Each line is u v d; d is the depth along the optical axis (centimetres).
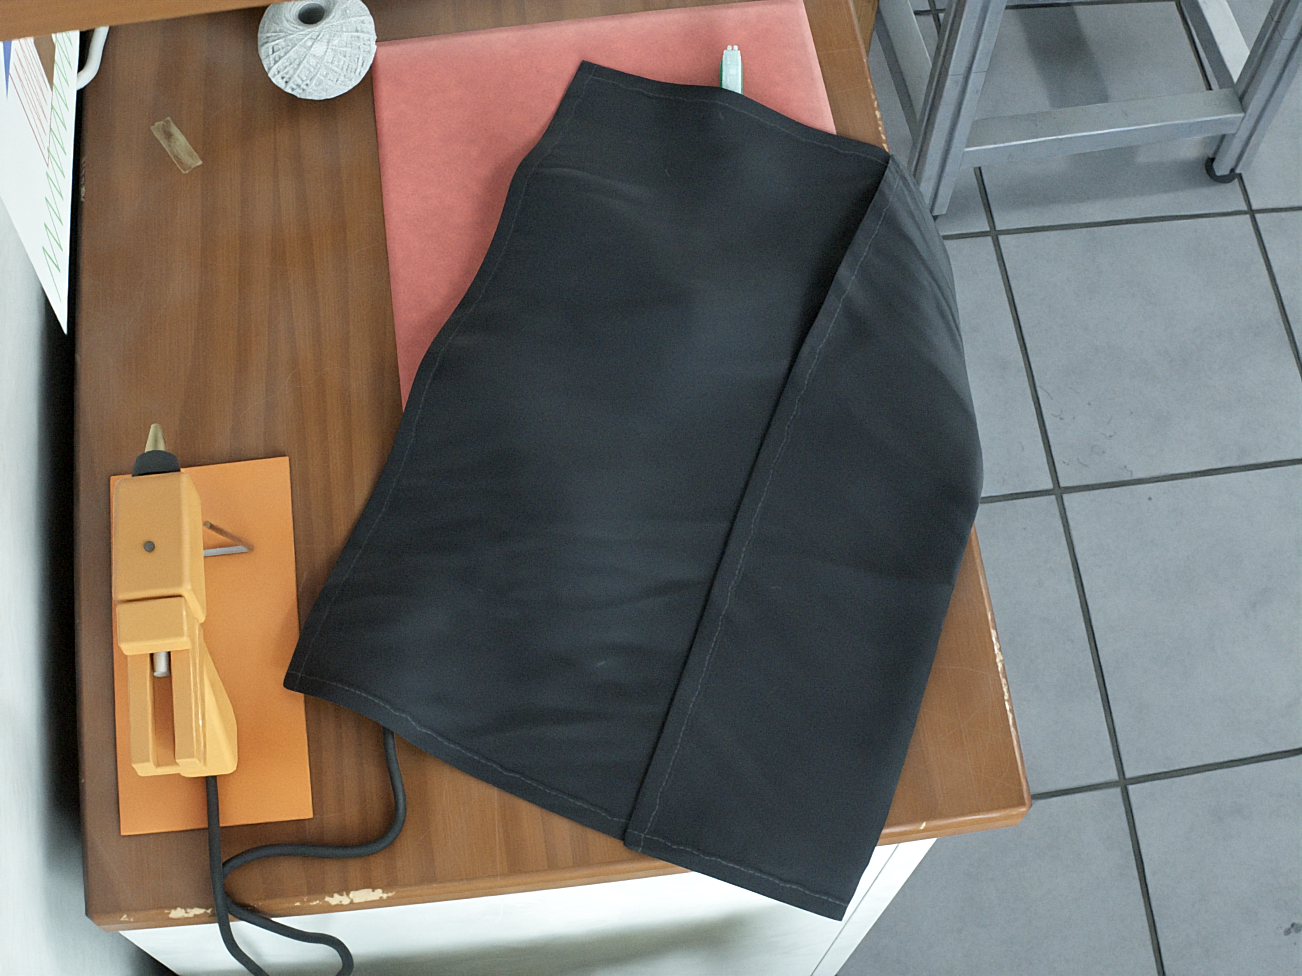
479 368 82.2
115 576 68.5
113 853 74.8
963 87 173.4
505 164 89.8
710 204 88.5
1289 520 181.9
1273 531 181.3
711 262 86.2
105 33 92.4
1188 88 204.7
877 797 76.6
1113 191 198.1
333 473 82.6
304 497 82.1
